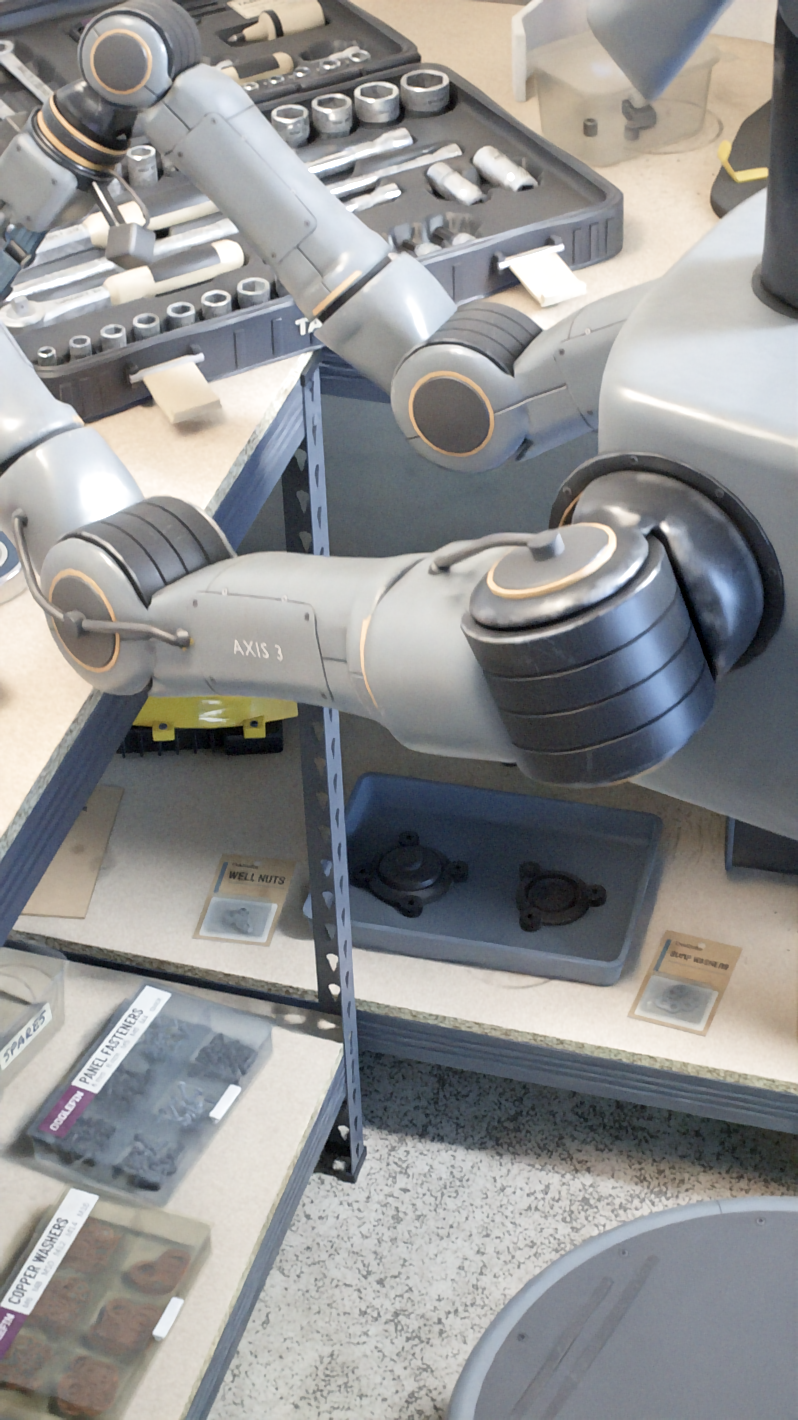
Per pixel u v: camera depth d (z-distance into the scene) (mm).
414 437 1658
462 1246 2359
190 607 1341
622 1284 1995
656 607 1145
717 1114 2301
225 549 1404
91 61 1612
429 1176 2426
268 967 2380
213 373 1818
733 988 2339
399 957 2385
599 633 1132
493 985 2353
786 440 1168
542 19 2189
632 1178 2416
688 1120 2469
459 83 2091
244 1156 2202
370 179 2003
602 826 2492
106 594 1373
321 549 1997
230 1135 2221
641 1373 1928
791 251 1231
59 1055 2301
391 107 2061
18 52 2235
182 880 2475
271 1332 2289
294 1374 2252
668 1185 2407
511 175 1978
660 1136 2455
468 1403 1914
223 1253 2120
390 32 2172
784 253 1236
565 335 1591
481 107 2067
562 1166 2430
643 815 2474
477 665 1173
